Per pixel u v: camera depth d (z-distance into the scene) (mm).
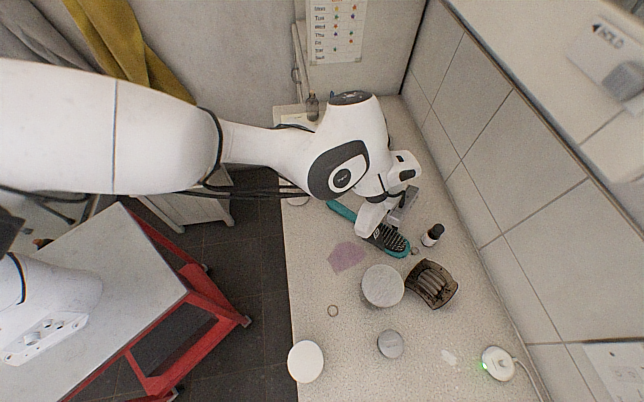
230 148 383
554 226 429
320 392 479
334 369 498
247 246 1513
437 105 717
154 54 1046
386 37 754
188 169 262
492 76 515
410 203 484
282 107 882
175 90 1175
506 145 504
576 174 385
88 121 200
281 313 1330
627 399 348
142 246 719
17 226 230
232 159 396
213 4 983
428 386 487
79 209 1512
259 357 1228
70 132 195
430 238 594
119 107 214
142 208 1627
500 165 525
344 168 372
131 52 939
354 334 530
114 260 697
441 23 653
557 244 428
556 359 458
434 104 731
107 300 644
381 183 451
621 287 348
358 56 788
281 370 1204
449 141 684
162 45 1072
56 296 556
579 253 396
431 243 608
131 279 672
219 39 1089
